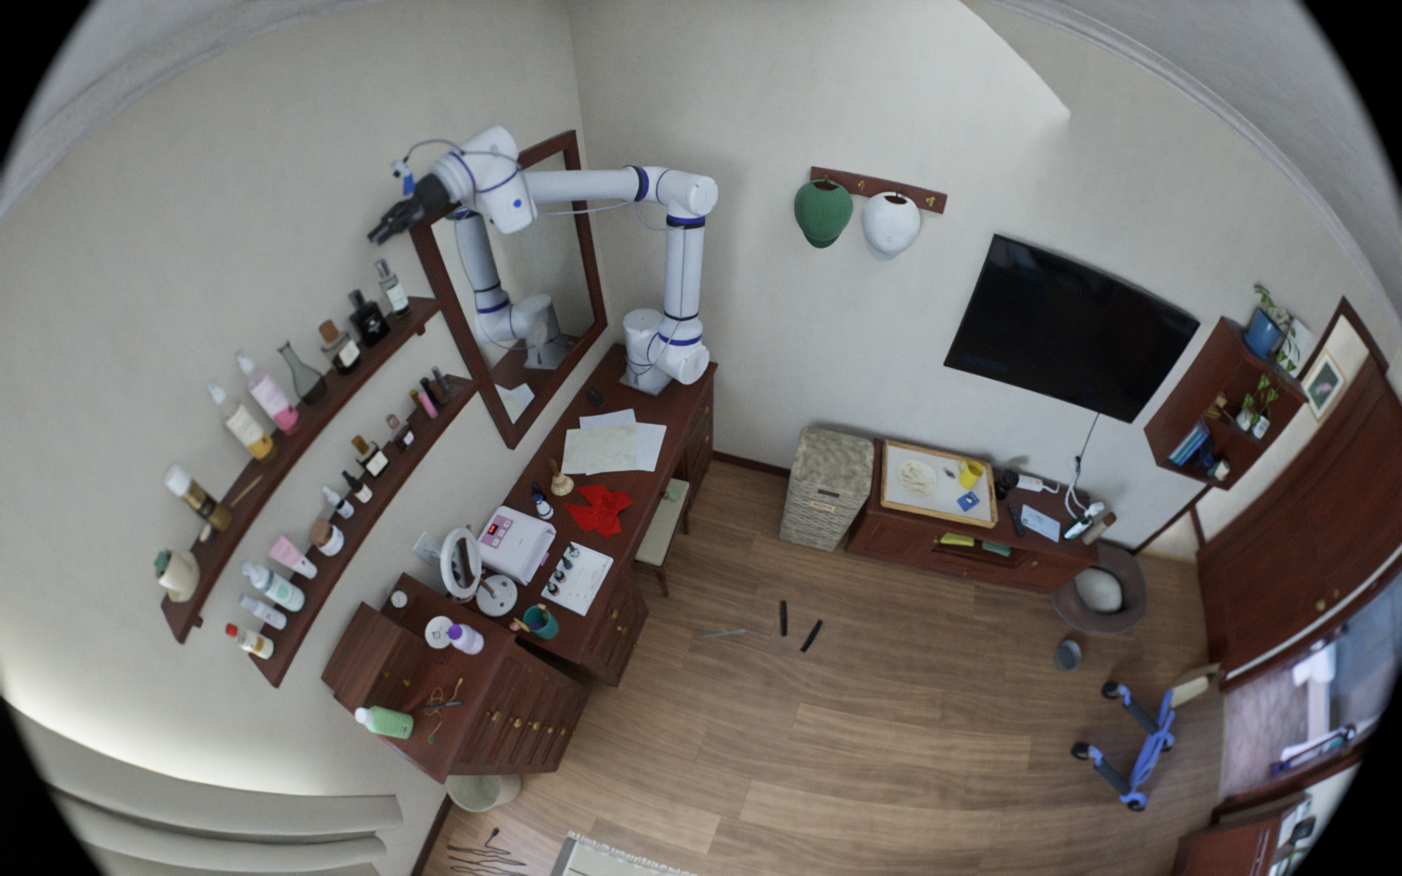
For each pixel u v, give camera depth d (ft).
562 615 3.995
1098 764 3.665
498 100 3.054
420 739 2.475
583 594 4.132
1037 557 5.216
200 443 1.519
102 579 0.759
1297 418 3.178
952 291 4.426
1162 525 5.317
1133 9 0.952
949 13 2.331
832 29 2.860
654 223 5.110
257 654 1.736
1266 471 4.072
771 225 4.665
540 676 3.802
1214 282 2.591
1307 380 2.837
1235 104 1.046
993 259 3.782
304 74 1.389
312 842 1.575
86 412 0.708
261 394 1.747
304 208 1.856
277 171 1.561
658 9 3.107
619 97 3.971
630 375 5.913
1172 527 6.438
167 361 1.222
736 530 7.331
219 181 1.213
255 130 1.286
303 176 1.753
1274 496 3.582
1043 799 3.788
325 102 1.641
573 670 5.804
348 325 2.493
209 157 1.080
